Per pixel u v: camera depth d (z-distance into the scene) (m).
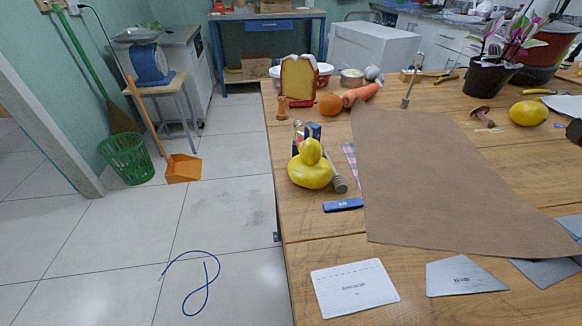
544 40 0.620
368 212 0.329
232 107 2.503
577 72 0.778
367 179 0.381
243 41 2.902
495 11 1.840
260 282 1.088
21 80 1.052
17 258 1.191
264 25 2.240
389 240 0.298
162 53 1.537
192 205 1.452
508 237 0.297
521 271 0.266
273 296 1.040
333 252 0.287
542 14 1.334
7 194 1.539
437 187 0.367
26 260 1.182
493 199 0.349
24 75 1.071
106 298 1.040
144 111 1.355
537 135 0.485
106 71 1.670
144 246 1.237
